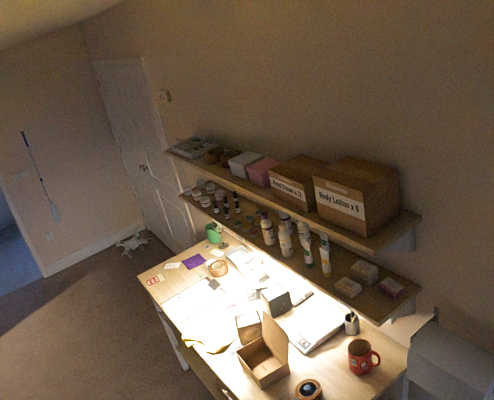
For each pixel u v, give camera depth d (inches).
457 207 46.77
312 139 65.55
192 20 81.27
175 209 147.13
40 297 166.26
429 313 58.05
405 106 47.52
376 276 60.73
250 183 72.21
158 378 116.09
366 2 45.46
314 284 63.97
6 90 151.78
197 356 108.22
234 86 78.62
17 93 154.54
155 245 184.87
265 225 73.91
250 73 72.25
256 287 89.78
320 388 60.56
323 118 61.20
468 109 40.39
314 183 55.15
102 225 189.47
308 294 83.21
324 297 82.11
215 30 75.72
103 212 188.20
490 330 48.77
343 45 51.61
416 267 56.91
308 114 63.76
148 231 197.85
